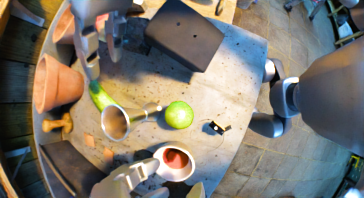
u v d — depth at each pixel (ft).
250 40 0.694
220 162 0.723
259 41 0.683
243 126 0.704
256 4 3.205
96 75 0.473
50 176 0.590
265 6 3.145
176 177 0.599
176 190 0.727
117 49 0.544
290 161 3.012
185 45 0.546
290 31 3.010
